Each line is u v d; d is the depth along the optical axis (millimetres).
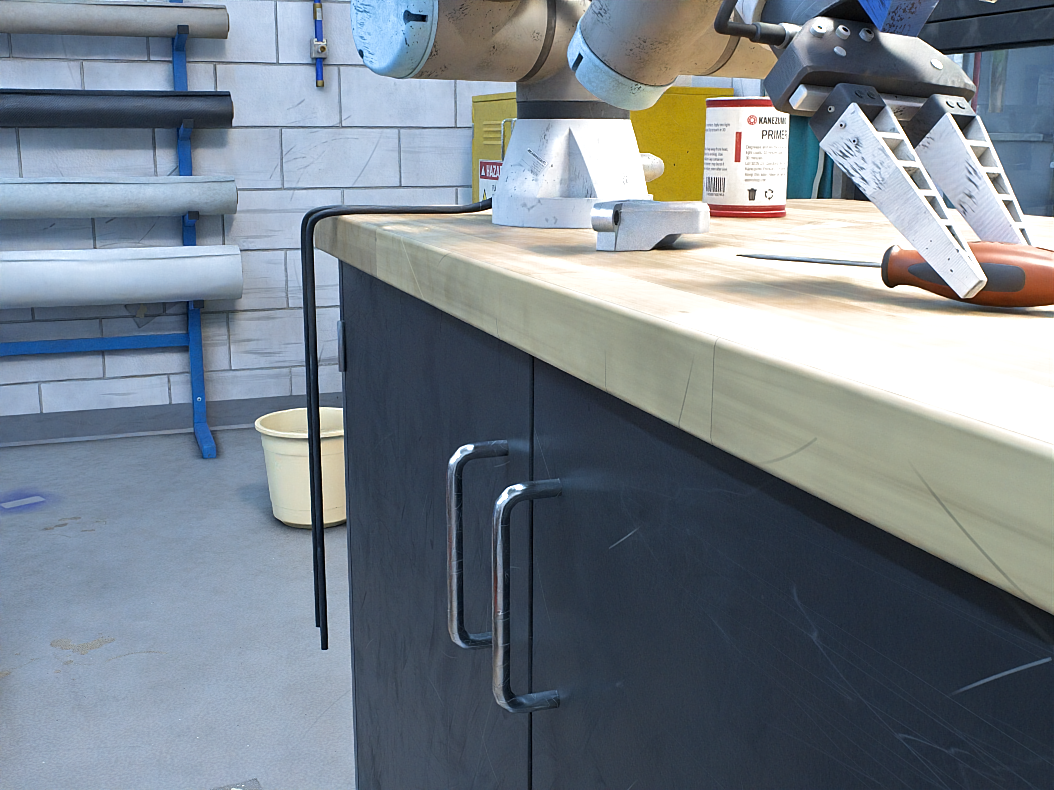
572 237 788
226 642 2264
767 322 426
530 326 569
